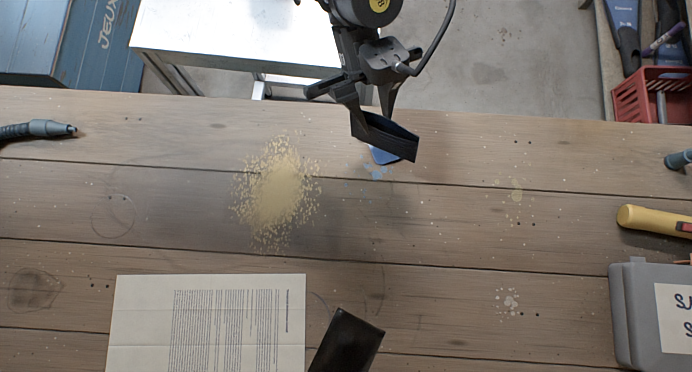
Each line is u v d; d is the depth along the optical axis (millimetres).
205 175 661
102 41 1344
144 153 670
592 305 614
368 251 633
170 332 603
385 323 608
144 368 591
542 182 659
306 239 637
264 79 1485
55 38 1126
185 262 628
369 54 440
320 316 610
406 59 432
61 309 611
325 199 652
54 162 666
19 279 622
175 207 648
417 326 607
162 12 717
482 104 1623
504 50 1680
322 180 659
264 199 650
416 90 1636
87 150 671
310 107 689
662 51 1518
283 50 699
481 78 1650
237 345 599
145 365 592
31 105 689
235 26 710
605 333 605
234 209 648
